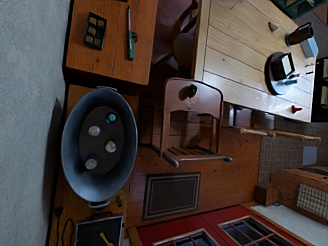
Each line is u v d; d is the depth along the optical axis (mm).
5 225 370
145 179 1579
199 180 1917
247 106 1160
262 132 1068
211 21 965
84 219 800
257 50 1200
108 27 734
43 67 478
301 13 2667
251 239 1572
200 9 932
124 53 773
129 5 778
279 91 1300
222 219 1870
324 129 3811
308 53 1549
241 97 1124
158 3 1594
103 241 820
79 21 676
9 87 322
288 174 2440
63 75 705
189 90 825
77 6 671
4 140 326
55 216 750
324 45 3668
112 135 856
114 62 751
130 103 910
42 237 683
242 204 2299
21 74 361
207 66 960
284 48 1391
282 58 1165
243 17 1110
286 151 2944
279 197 2519
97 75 740
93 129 704
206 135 1960
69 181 601
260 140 2527
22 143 404
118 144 872
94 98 692
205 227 1677
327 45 3755
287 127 2937
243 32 1114
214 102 959
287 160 2972
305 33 1259
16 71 339
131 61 791
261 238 1606
